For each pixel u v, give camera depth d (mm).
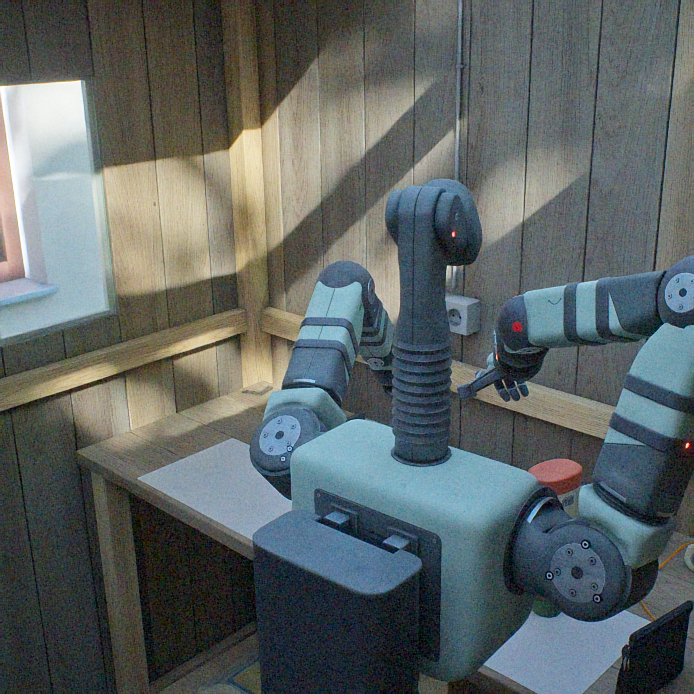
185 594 2631
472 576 972
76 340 2193
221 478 2043
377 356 1597
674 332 919
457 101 1938
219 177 2393
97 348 2240
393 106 2069
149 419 2401
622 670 1334
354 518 1049
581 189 1805
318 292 1387
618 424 952
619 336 995
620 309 975
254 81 2330
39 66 1981
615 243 1785
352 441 1116
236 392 2498
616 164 1743
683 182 1664
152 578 2528
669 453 919
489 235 1981
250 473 2062
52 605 2310
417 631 978
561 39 1754
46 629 2313
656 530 934
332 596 942
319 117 2235
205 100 2309
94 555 2370
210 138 2346
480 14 1859
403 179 2103
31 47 1959
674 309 915
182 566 2599
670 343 921
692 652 1475
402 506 1005
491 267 1999
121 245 2225
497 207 1949
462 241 1009
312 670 995
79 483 2288
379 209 2176
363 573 943
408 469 1046
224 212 2430
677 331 917
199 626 2699
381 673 944
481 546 960
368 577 936
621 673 1335
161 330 2367
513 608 1041
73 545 2316
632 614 1568
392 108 2073
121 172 2182
